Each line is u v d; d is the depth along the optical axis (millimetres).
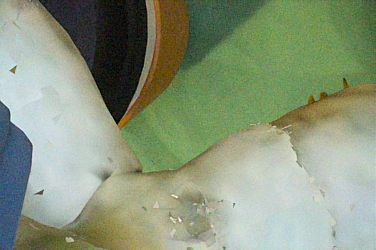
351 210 124
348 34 307
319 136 125
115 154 126
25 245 109
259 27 313
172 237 117
